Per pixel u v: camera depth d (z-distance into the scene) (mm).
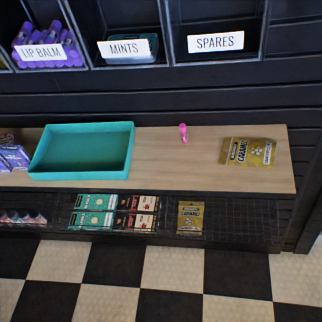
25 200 1444
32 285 1647
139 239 1621
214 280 1519
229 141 836
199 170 801
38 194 1357
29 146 944
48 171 871
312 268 1489
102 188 815
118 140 899
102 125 909
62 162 883
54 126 932
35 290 1629
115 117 907
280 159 783
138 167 836
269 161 762
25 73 819
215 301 1466
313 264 1498
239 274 1518
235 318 1415
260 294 1456
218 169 794
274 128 843
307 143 899
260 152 779
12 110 940
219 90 782
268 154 770
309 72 715
